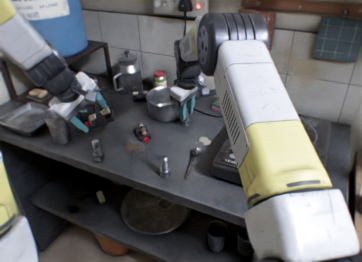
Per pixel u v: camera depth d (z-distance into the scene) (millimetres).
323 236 297
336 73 988
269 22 988
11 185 1348
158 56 1262
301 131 370
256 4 961
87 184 1486
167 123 1091
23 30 466
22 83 1326
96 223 1309
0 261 240
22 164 1365
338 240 300
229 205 765
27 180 1411
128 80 1239
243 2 1011
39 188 1490
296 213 302
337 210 314
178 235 1250
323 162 798
